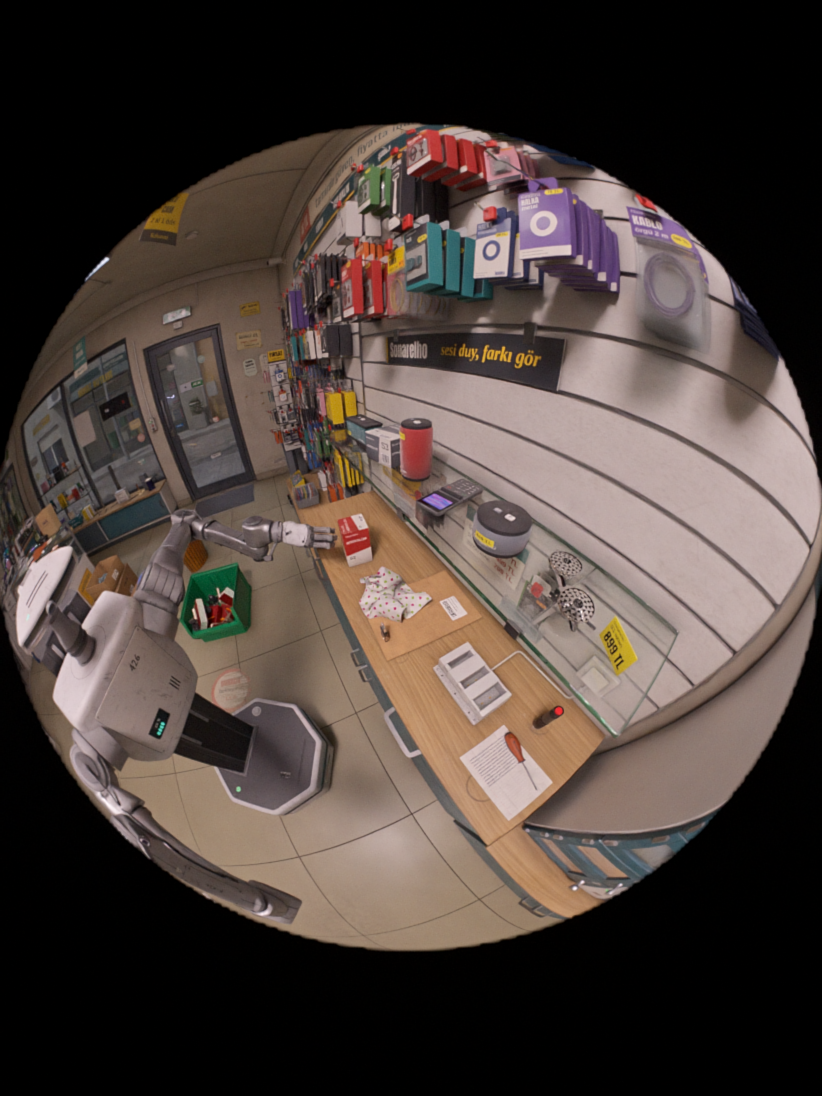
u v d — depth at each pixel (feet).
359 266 1.340
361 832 2.520
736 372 0.379
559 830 0.887
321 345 3.141
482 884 1.715
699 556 0.767
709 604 0.739
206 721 2.131
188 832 1.736
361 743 3.690
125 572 5.284
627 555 1.117
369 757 3.509
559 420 1.232
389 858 2.188
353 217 1.425
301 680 4.532
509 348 1.284
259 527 2.284
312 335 3.384
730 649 0.632
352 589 2.695
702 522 0.728
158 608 1.331
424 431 1.739
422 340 1.903
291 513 8.978
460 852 2.239
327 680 4.571
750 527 0.518
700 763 0.411
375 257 1.634
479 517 1.317
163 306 4.962
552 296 0.921
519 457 1.574
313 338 3.523
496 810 1.161
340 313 2.086
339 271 2.397
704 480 0.679
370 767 3.378
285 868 1.799
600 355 0.886
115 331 4.185
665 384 0.690
